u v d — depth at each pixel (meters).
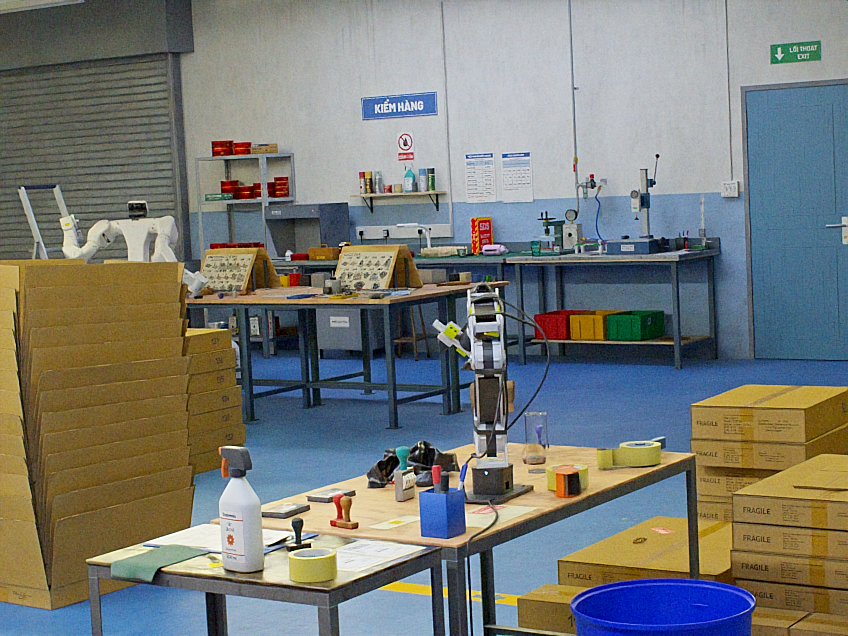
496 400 4.120
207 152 16.046
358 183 15.095
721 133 13.110
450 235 14.545
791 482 5.135
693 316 13.395
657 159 13.234
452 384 11.046
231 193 15.512
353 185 15.128
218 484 8.817
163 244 10.884
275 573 3.474
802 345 12.914
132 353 6.598
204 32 15.922
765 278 13.025
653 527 5.786
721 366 12.793
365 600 6.245
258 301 10.932
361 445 9.869
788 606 4.955
